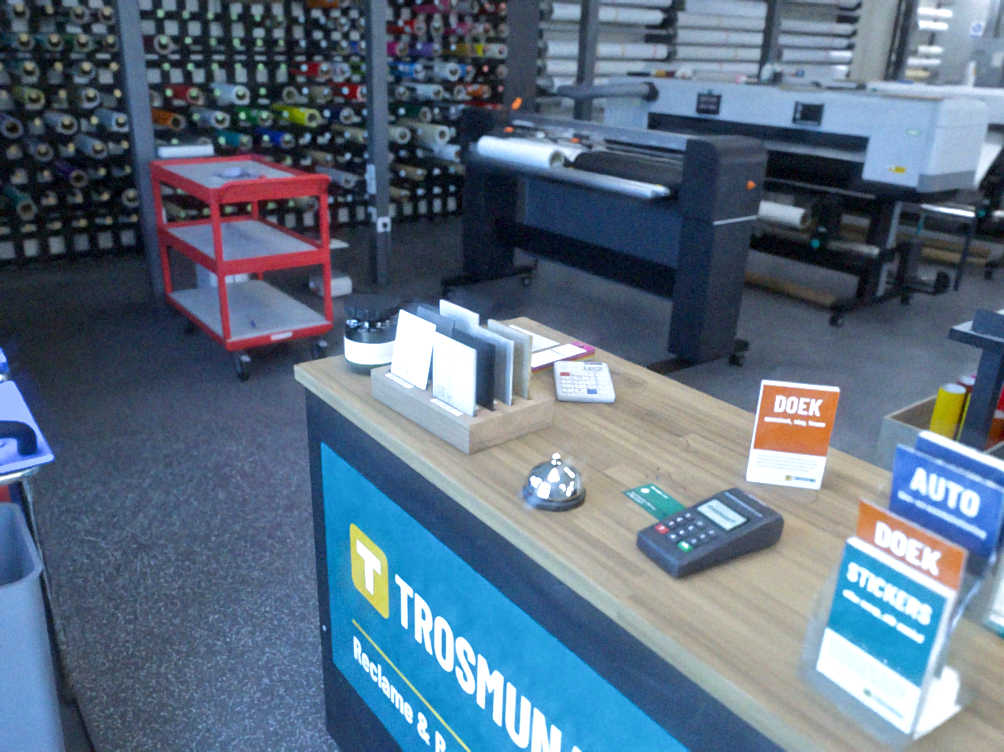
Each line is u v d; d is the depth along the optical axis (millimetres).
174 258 5954
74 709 1808
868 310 5269
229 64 5559
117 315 4736
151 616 2316
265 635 2258
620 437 1298
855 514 1103
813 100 4869
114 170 5777
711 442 1291
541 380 1506
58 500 2868
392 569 1406
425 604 1332
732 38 8591
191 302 4278
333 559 1618
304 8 6167
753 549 1003
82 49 4915
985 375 2054
